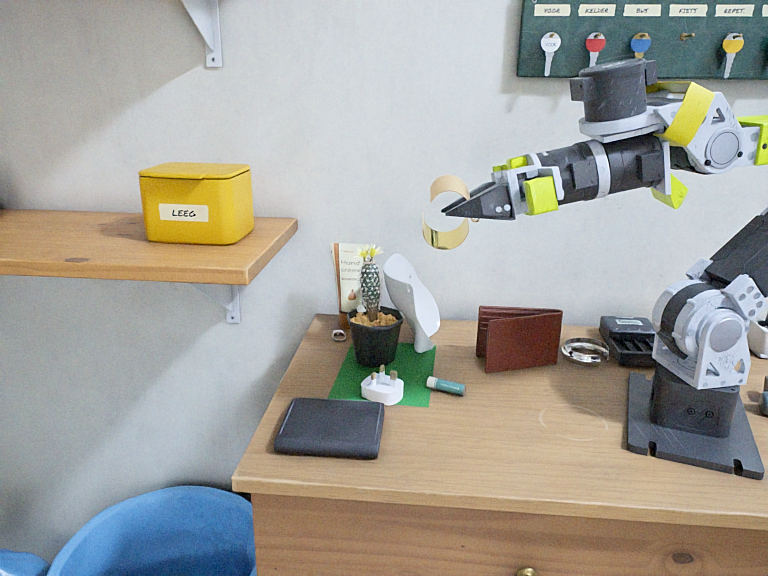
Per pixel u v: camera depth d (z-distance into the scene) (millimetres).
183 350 1068
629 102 529
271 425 683
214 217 790
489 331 786
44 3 899
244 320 1038
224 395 1090
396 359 844
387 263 852
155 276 728
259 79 905
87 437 1150
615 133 544
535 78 867
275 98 911
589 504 566
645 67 528
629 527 587
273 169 947
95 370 1099
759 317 950
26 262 739
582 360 826
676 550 591
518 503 573
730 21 805
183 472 1155
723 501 569
